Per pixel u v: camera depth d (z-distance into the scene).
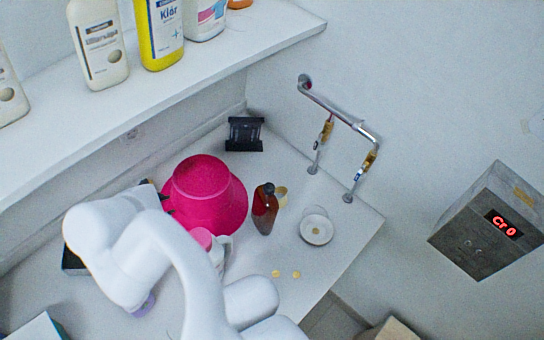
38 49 0.545
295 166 1.183
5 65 0.410
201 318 0.337
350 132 1.006
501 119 0.648
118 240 0.390
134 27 0.699
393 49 0.750
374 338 1.230
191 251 0.375
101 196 0.953
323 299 1.775
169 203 0.968
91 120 0.512
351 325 1.697
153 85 0.583
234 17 0.774
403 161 0.921
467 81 0.662
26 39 0.511
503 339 0.985
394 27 0.715
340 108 0.980
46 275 0.801
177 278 0.877
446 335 1.222
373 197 1.094
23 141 0.463
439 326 1.223
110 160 0.919
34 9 0.487
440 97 0.733
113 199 0.451
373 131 0.940
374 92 0.862
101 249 0.381
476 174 0.768
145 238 0.369
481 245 0.724
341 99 0.957
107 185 0.954
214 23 0.670
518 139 0.640
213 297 0.358
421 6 0.640
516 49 0.546
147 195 0.563
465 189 0.816
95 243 0.375
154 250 0.372
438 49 0.670
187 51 0.661
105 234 0.381
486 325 1.016
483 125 0.689
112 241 0.397
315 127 1.103
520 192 0.644
